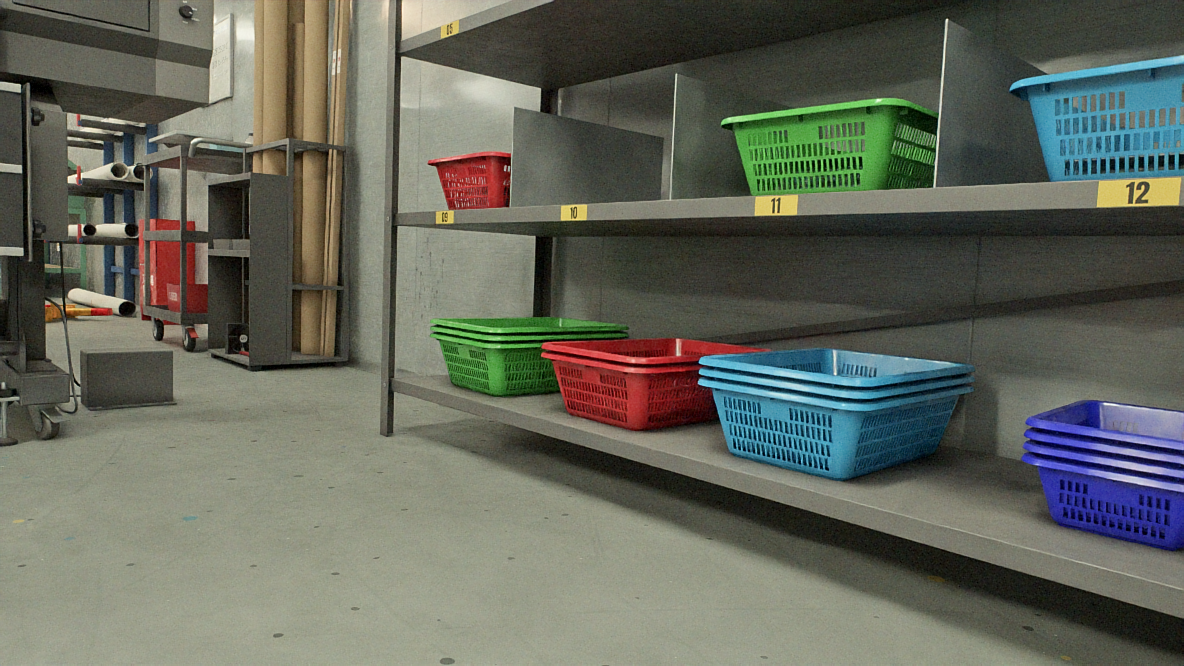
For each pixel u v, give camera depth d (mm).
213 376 2774
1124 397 1247
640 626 965
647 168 1852
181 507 1341
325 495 1442
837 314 1611
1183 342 1190
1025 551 887
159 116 2181
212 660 842
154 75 1887
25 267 1886
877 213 1007
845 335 1599
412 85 2820
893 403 1121
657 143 1867
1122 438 888
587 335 1823
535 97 2311
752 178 1214
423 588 1050
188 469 1576
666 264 1950
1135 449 883
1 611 934
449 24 1718
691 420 1515
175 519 1280
